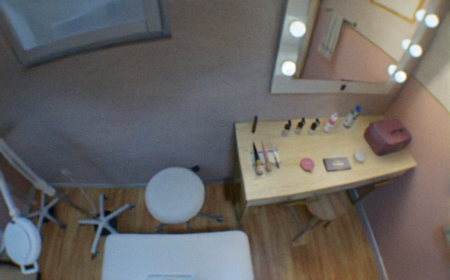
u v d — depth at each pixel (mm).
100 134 987
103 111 859
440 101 671
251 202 824
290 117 1051
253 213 1439
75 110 822
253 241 1292
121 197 1480
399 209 963
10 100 673
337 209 1008
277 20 622
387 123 898
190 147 1172
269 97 920
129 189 1535
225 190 1569
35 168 1204
